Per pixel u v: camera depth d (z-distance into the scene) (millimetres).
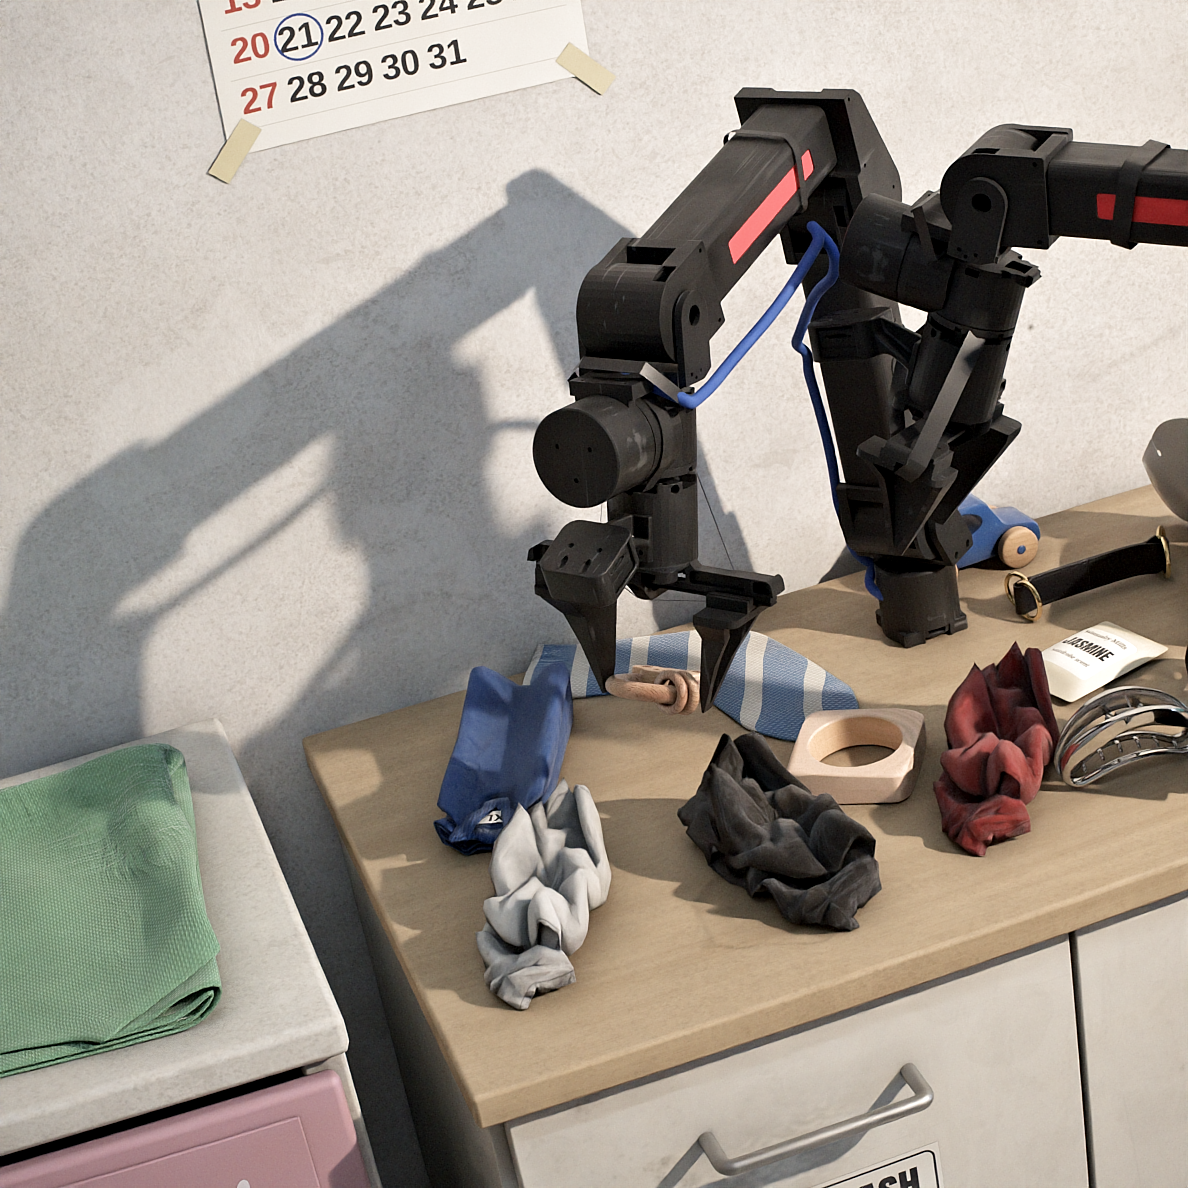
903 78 1978
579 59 1896
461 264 1934
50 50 1782
